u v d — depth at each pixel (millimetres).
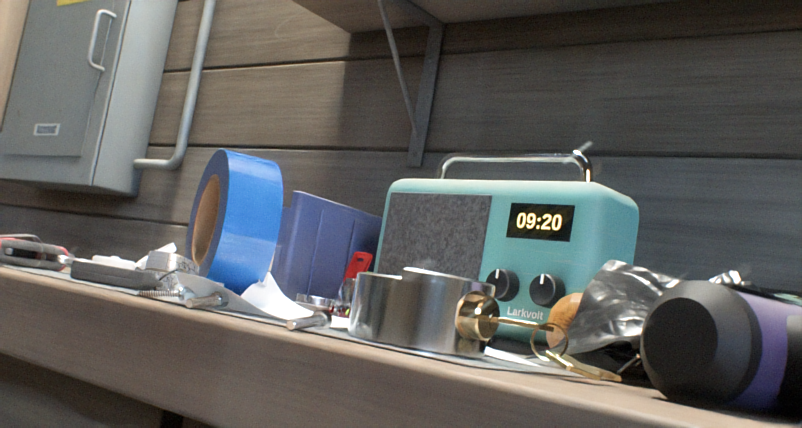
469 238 770
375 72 1231
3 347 520
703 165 908
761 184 867
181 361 414
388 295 407
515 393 299
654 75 962
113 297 461
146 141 1543
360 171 1213
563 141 1019
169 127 1519
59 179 1520
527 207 734
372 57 1246
